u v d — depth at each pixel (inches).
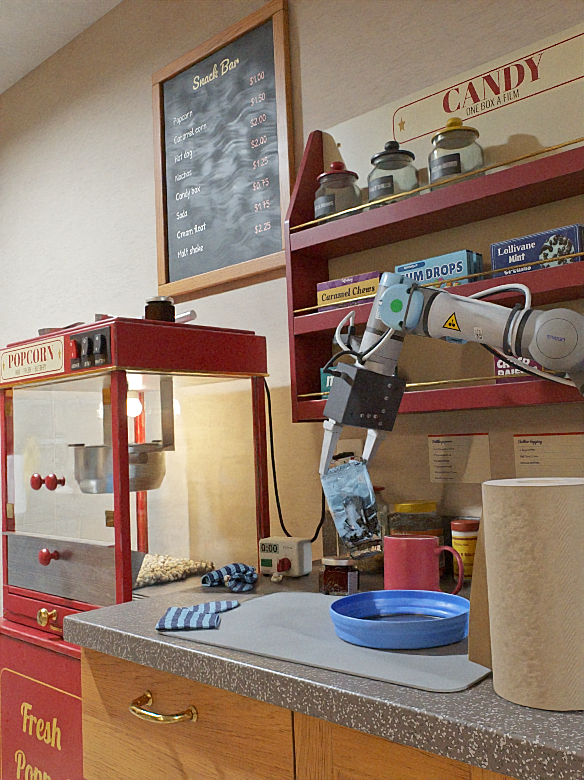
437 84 55.08
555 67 48.80
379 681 30.05
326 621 39.59
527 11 50.70
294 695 31.05
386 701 27.90
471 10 53.69
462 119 53.53
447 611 38.73
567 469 48.08
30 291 98.59
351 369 44.41
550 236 45.16
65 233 92.63
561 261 44.63
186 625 38.90
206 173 73.17
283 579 52.68
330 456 45.51
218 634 37.85
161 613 43.72
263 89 67.81
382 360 44.90
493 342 37.26
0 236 105.02
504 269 46.09
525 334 35.65
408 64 57.40
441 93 54.80
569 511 26.47
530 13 50.54
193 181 74.55
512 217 50.72
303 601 44.66
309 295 60.04
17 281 101.19
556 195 47.35
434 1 55.88
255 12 68.10
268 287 67.53
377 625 33.74
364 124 59.76
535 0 50.31
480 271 50.32
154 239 79.72
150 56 80.92
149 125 80.78
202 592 49.33
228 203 70.82
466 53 53.90
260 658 33.90
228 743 35.31
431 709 26.78
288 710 32.67
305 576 53.47
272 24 67.18
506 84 51.20
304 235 57.77
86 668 44.03
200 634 38.00
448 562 53.15
